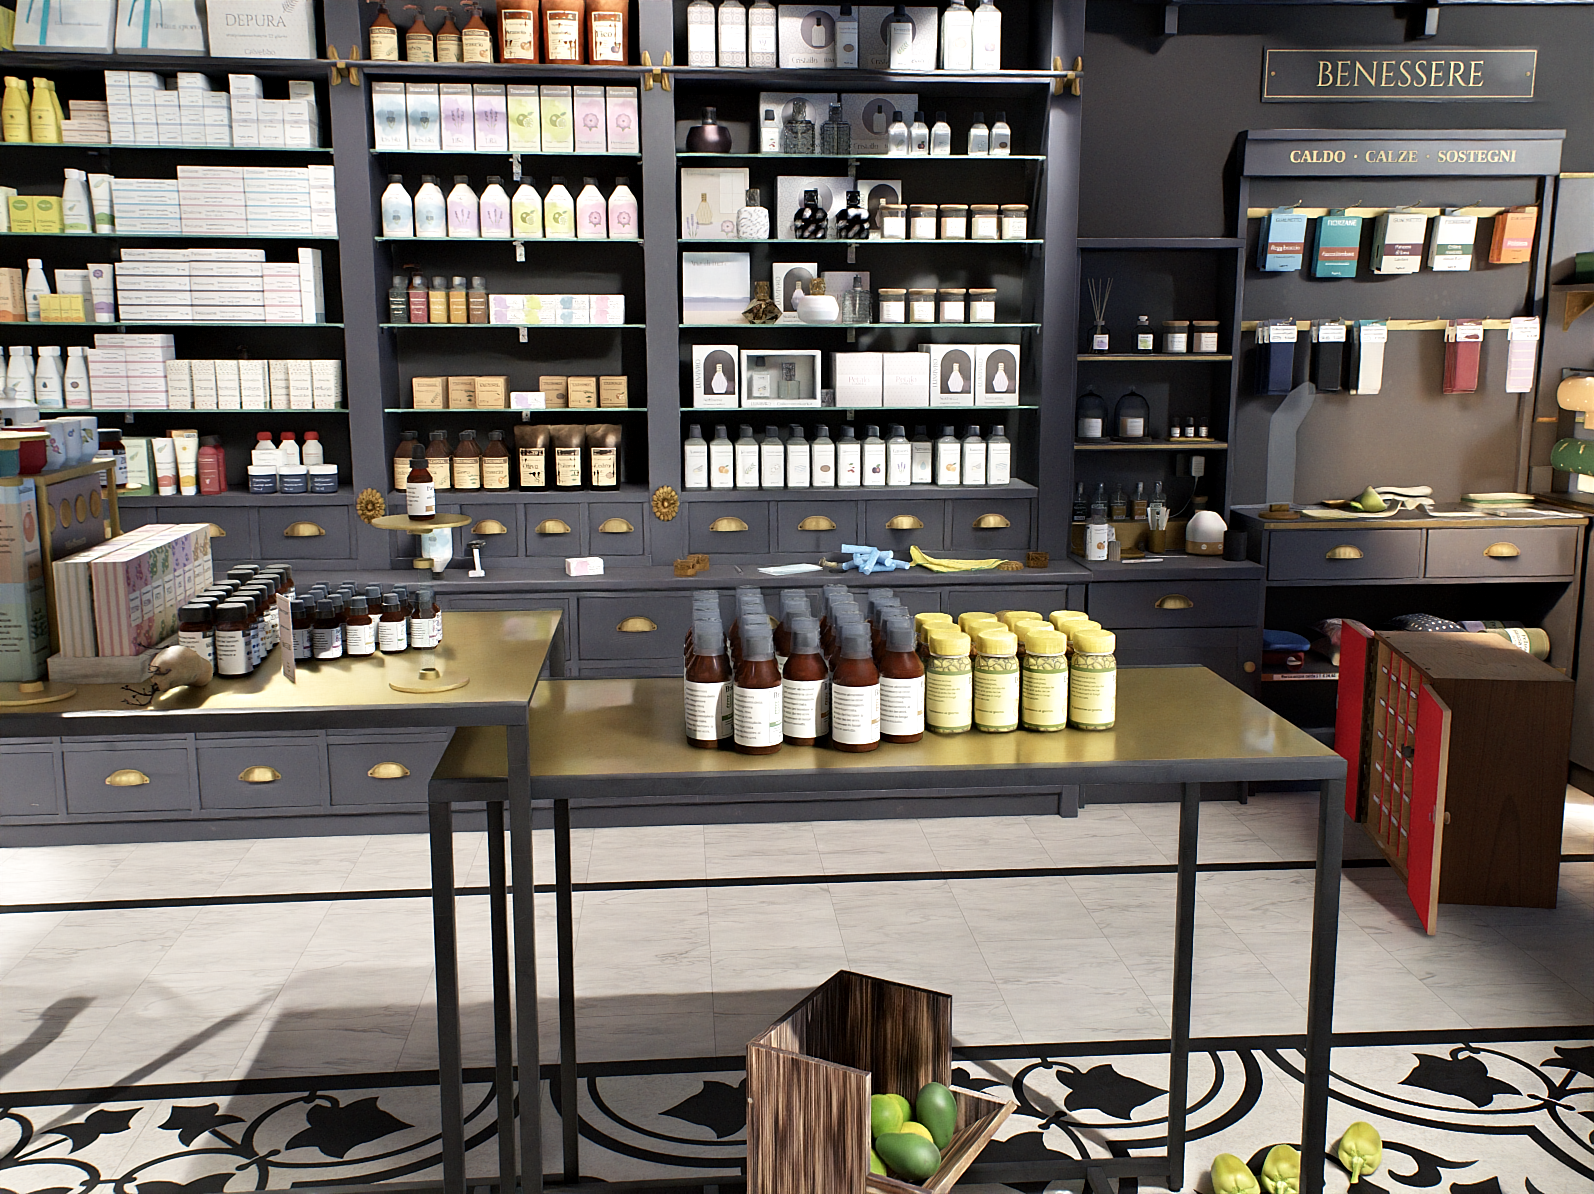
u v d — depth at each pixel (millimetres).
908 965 3666
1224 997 3500
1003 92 4740
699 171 4676
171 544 2154
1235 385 4900
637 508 4681
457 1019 1980
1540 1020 3401
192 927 3912
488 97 4459
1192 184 4985
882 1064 2487
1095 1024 3365
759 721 2026
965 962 3683
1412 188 5028
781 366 4783
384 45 4399
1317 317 5078
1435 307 5106
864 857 4394
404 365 4835
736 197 4684
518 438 4656
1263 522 4788
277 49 4376
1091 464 5088
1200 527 4883
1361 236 5042
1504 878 4032
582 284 4837
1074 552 4947
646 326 4572
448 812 1927
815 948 3764
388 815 4588
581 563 4534
